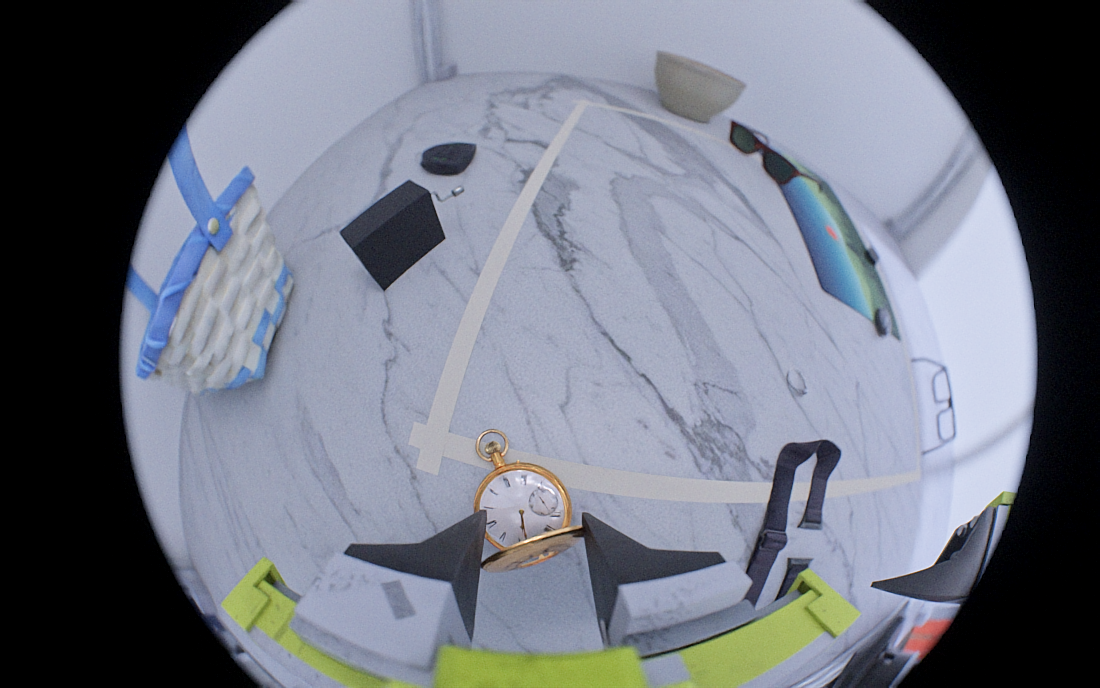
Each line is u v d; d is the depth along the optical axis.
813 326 0.197
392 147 0.235
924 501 0.140
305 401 0.129
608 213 0.208
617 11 0.226
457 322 0.161
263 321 0.112
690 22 0.215
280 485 0.104
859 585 0.108
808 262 0.231
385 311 0.158
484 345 0.158
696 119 0.333
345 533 0.106
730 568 0.060
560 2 0.213
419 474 0.128
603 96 0.332
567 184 0.218
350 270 0.166
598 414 0.151
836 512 0.138
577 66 0.363
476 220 0.192
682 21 0.218
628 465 0.143
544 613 0.108
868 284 0.247
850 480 0.148
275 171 0.165
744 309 0.190
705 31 0.225
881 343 0.213
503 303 0.169
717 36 0.226
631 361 0.164
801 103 0.284
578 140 0.254
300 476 0.111
